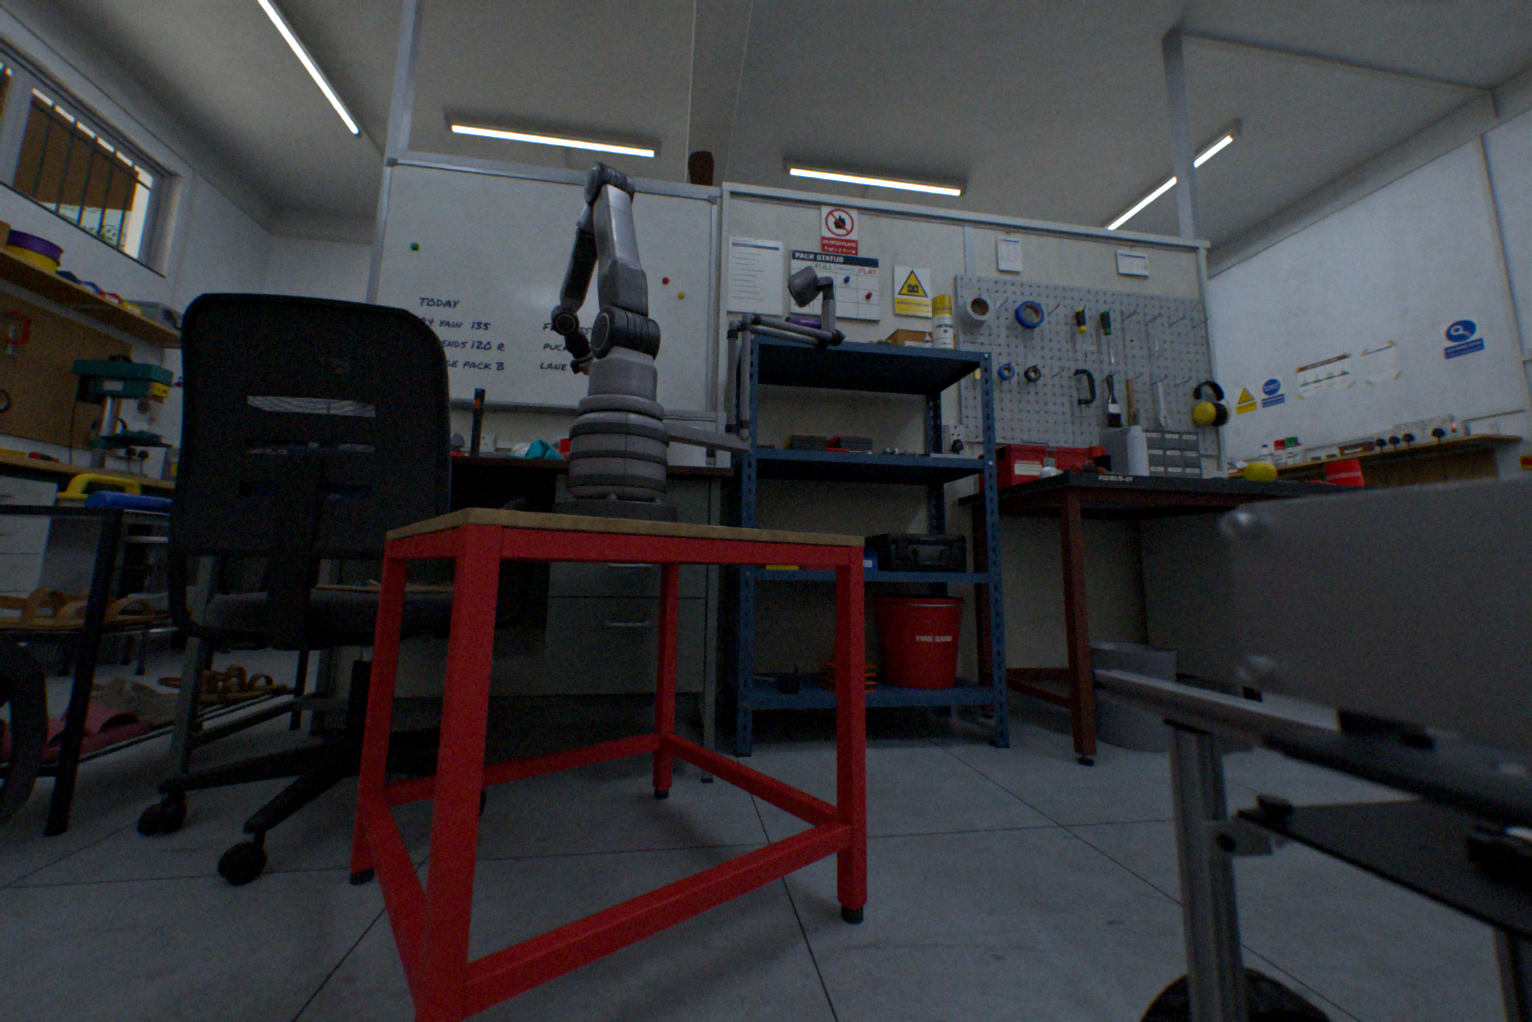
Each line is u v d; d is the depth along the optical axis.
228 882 0.886
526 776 1.057
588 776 1.358
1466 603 0.189
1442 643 0.194
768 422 2.070
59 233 2.698
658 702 1.263
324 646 1.023
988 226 2.335
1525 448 2.794
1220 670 1.806
